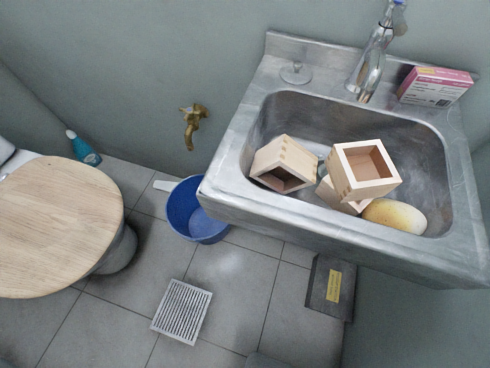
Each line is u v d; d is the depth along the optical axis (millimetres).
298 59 466
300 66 425
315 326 939
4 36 711
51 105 1011
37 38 674
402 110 412
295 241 364
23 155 829
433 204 357
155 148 1052
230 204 310
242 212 319
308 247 371
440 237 297
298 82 431
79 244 632
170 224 876
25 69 833
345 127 461
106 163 1298
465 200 324
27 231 644
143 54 601
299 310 966
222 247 1088
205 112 714
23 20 629
